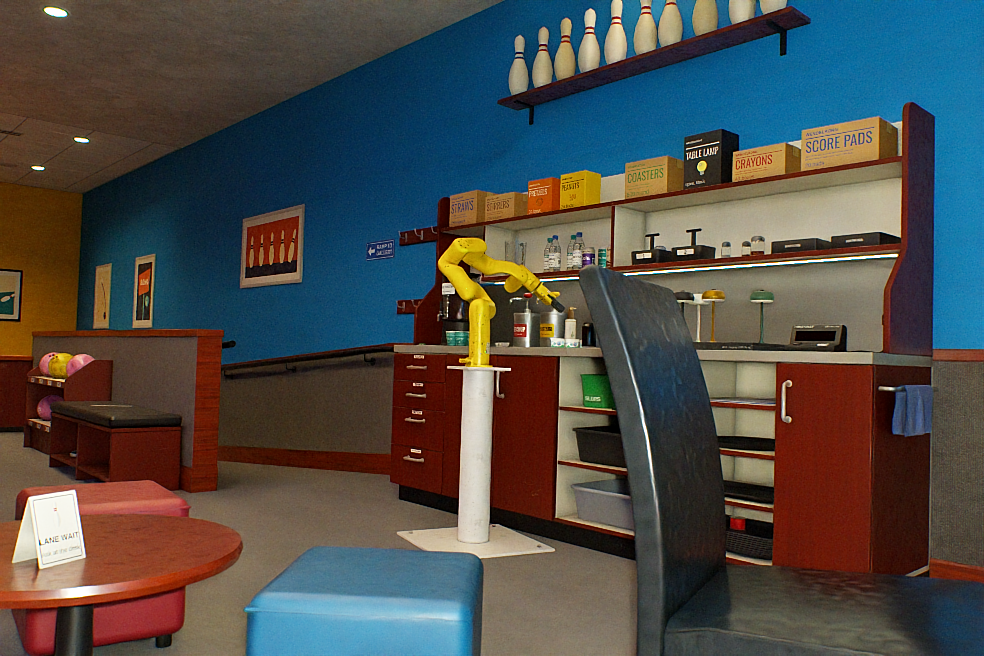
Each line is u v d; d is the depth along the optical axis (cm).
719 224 365.6
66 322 1131.8
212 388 467.6
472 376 354.2
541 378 370.3
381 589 141.6
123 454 444.9
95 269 1084.5
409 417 444.5
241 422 727.7
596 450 354.1
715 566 148.5
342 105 621.0
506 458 385.3
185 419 469.6
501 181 479.8
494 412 393.2
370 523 392.0
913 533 283.1
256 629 135.6
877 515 261.4
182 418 473.1
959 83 294.2
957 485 288.7
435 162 529.2
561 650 228.3
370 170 587.1
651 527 120.7
